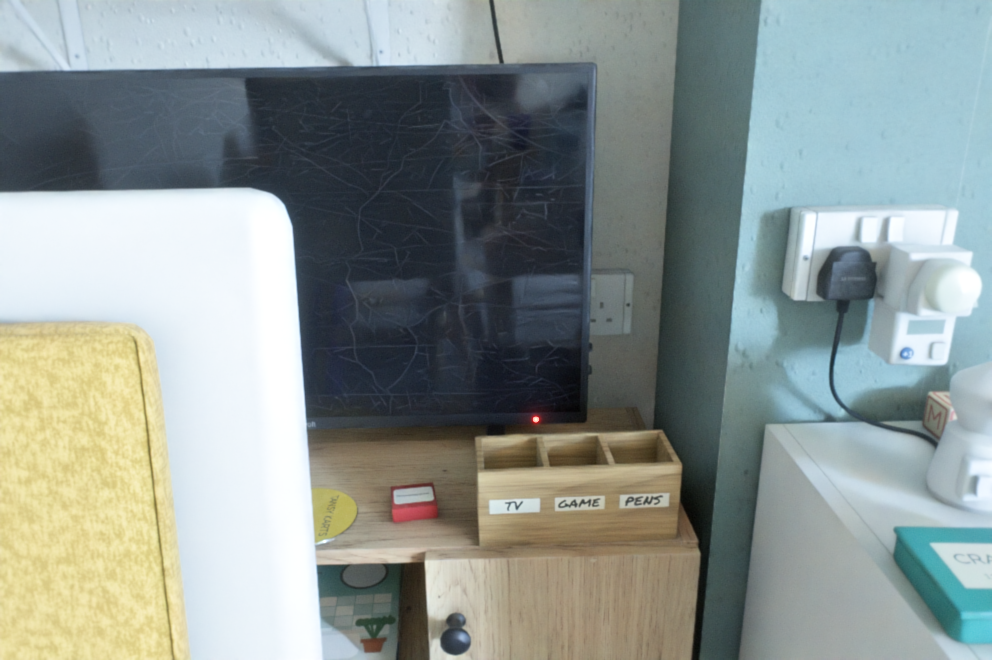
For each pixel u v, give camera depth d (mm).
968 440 640
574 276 901
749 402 816
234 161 848
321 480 943
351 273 894
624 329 1070
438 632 826
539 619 823
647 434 857
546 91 831
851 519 640
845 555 632
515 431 1059
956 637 502
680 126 967
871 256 731
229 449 199
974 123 725
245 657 211
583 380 946
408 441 1036
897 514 646
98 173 849
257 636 210
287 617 210
